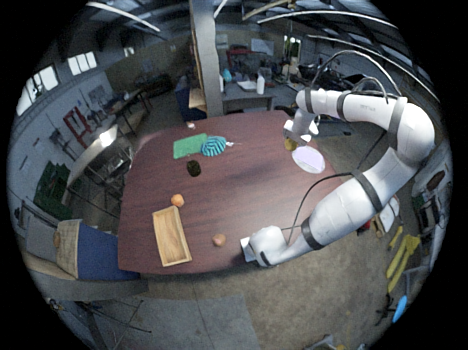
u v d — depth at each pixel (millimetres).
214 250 555
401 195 1090
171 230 606
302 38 5703
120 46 2797
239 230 610
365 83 3826
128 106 2289
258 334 562
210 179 797
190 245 571
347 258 906
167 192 756
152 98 4363
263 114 1234
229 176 802
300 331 479
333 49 4719
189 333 570
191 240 586
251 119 1176
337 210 153
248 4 2469
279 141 973
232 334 587
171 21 3684
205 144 940
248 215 653
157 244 566
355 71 4202
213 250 555
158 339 414
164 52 3236
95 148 729
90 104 2312
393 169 92
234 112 2350
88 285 247
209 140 919
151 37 4264
